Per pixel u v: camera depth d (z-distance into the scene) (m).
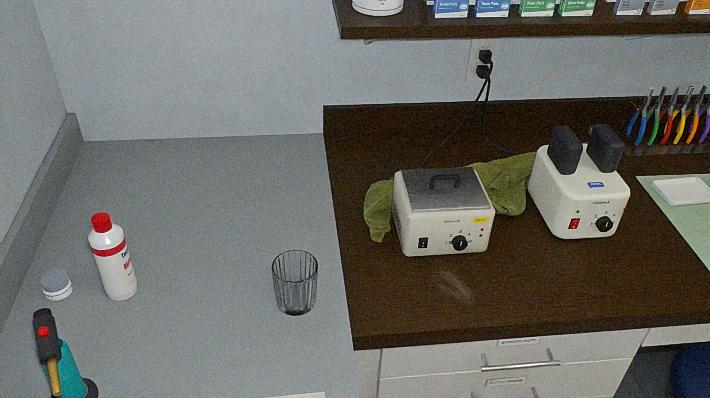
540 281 1.125
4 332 0.991
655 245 1.217
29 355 0.957
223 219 1.235
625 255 1.190
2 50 1.085
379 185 1.311
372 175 1.374
